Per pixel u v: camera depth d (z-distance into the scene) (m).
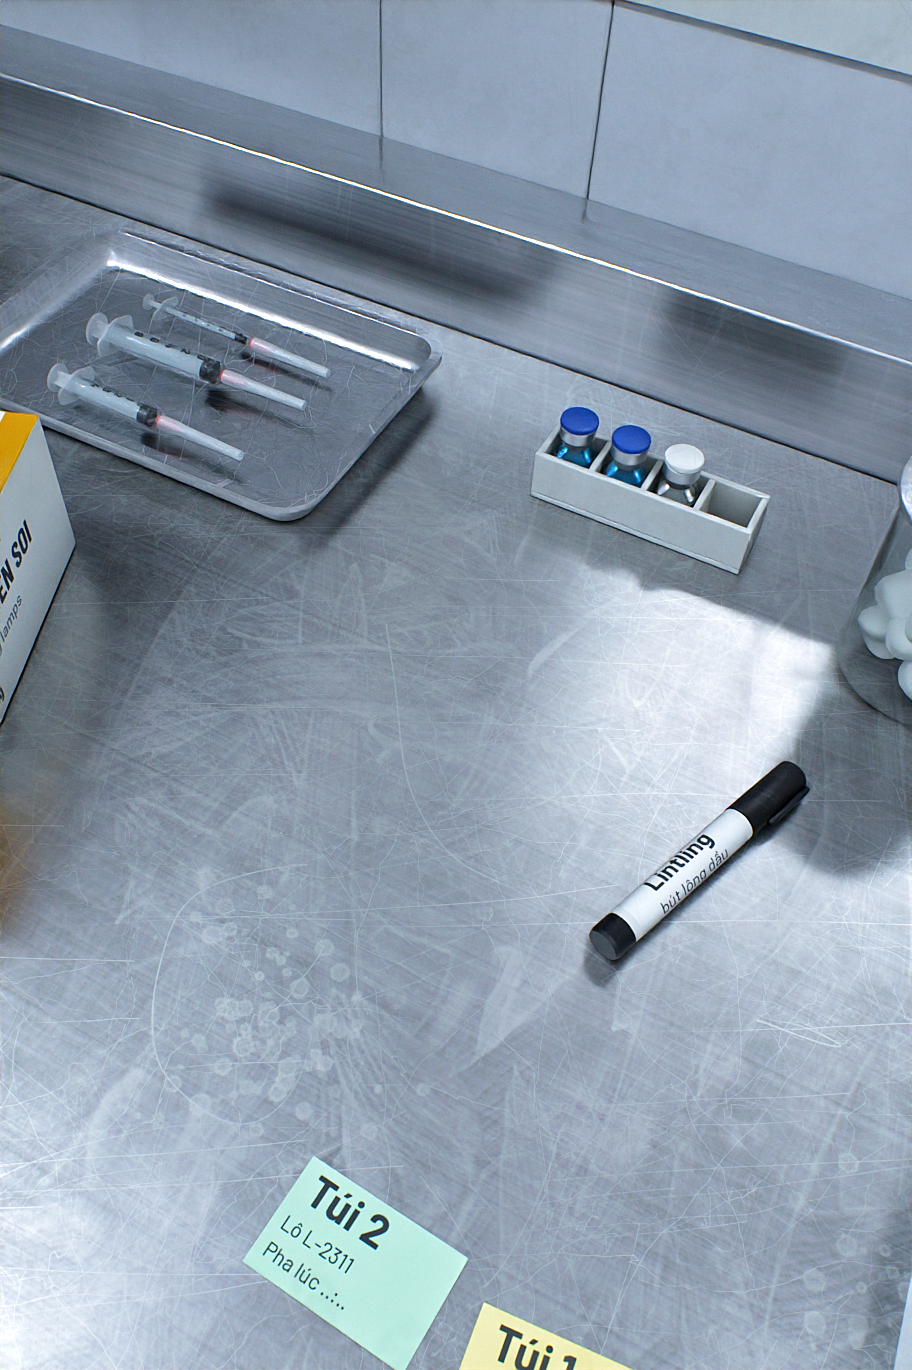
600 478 0.659
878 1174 0.464
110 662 0.606
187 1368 0.414
